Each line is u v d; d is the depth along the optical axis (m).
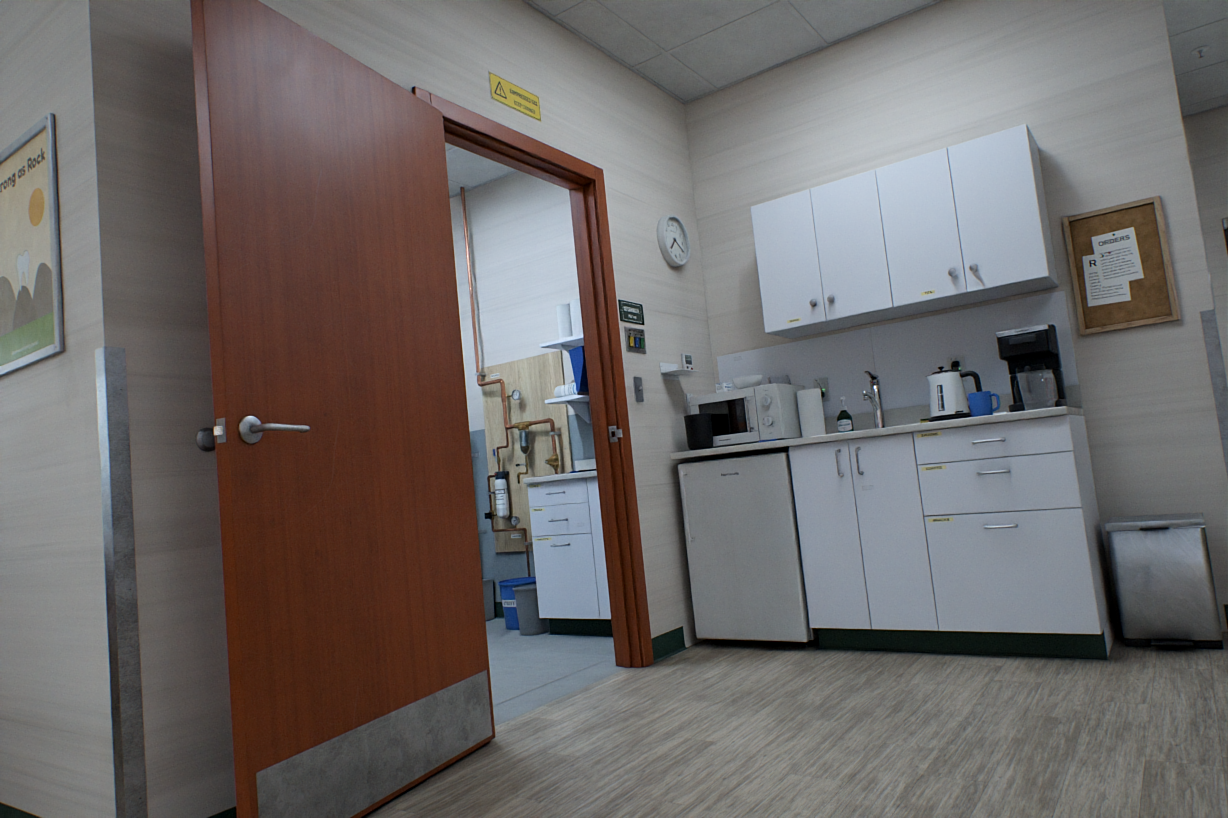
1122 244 3.272
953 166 3.369
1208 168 5.323
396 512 2.337
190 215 2.083
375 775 2.130
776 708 2.673
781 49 3.994
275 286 2.038
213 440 2.028
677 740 2.451
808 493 3.430
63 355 1.999
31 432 2.104
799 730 2.430
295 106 2.181
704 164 4.398
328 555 2.082
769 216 3.841
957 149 3.361
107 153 1.935
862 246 3.584
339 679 2.062
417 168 2.643
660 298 3.985
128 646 1.828
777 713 2.618
